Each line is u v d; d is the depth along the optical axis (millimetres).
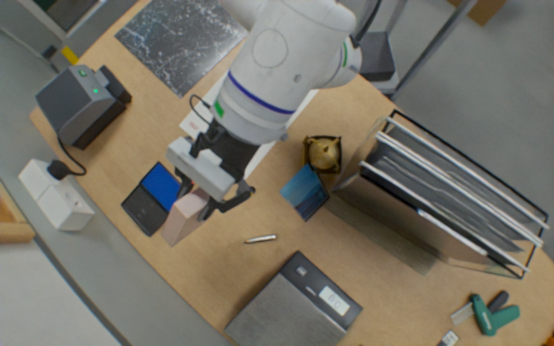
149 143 799
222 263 747
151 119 810
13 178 524
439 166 533
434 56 1780
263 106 385
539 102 1721
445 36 1078
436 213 494
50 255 452
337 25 340
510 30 1807
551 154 1665
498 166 1664
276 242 753
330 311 697
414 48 1791
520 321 698
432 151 508
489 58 1774
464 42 1794
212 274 744
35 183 543
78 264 501
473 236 480
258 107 387
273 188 773
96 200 779
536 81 1745
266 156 786
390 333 709
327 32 342
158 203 758
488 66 1765
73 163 796
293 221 760
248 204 769
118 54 845
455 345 697
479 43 1792
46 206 535
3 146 576
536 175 1648
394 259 738
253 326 679
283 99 384
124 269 627
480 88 1742
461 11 923
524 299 707
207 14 853
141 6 870
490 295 714
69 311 387
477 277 723
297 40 344
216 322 724
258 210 766
